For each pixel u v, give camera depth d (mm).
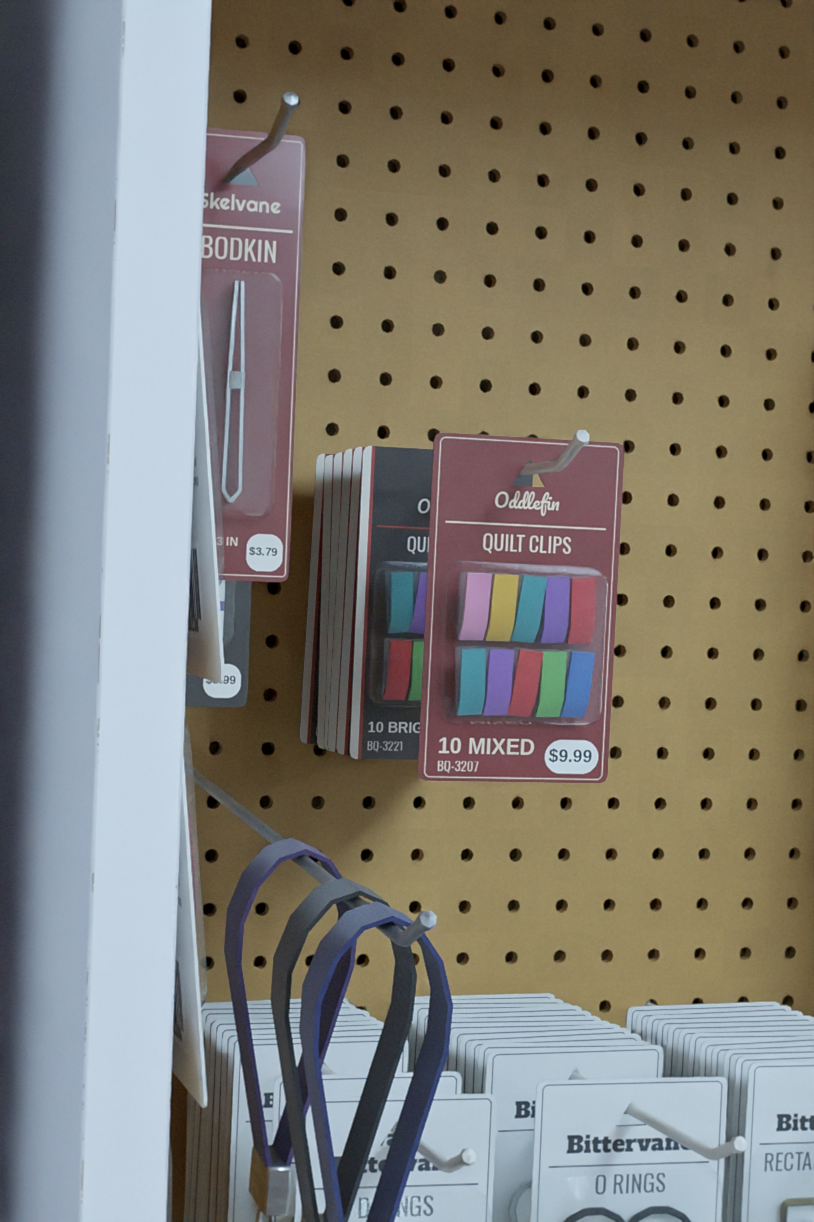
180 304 455
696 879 1091
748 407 1090
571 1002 1072
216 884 1016
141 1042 458
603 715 856
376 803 1038
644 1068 921
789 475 1098
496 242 1047
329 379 1076
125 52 450
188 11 454
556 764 852
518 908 1063
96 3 483
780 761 1102
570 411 1061
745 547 1092
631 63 1065
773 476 1096
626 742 1076
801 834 1107
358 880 1037
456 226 1041
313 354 1021
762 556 1151
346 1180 702
